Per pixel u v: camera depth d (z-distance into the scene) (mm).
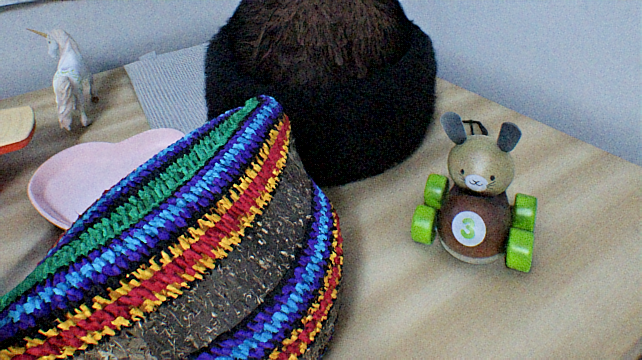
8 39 708
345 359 338
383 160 492
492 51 644
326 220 329
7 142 486
